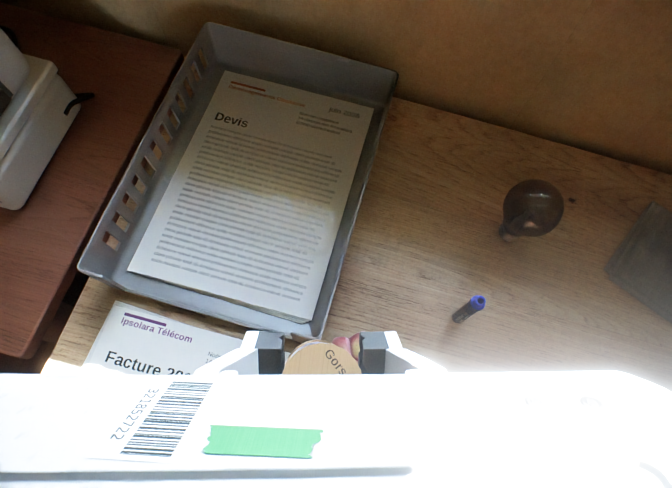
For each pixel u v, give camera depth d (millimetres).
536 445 98
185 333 471
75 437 94
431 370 142
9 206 507
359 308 501
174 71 623
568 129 601
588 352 504
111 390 111
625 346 509
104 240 636
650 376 499
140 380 116
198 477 87
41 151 524
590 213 566
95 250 447
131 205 522
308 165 547
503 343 500
